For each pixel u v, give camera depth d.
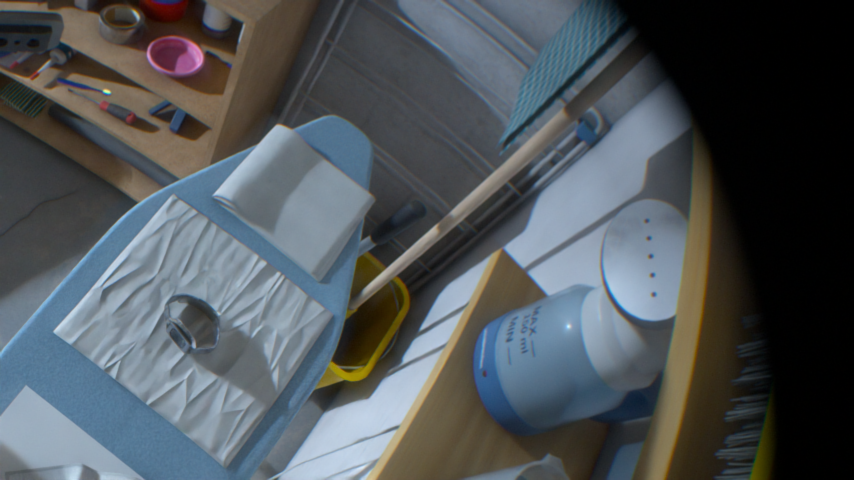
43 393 0.723
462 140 0.970
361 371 1.257
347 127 0.774
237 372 0.723
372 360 1.260
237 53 0.873
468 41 0.788
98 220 1.681
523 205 0.979
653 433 0.144
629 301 0.213
